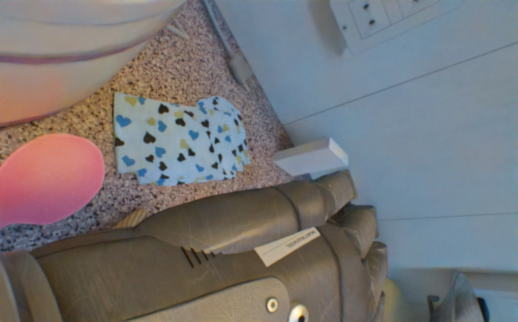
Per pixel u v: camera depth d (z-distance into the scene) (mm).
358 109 446
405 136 434
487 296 480
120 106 298
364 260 83
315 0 389
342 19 353
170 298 53
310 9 399
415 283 596
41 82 146
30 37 108
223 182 393
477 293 487
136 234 62
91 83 186
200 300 54
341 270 74
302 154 446
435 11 305
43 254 53
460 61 349
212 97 408
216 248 64
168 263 57
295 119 513
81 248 54
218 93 422
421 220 503
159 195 319
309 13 402
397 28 331
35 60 121
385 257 121
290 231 74
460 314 396
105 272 52
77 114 273
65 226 247
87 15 106
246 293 59
